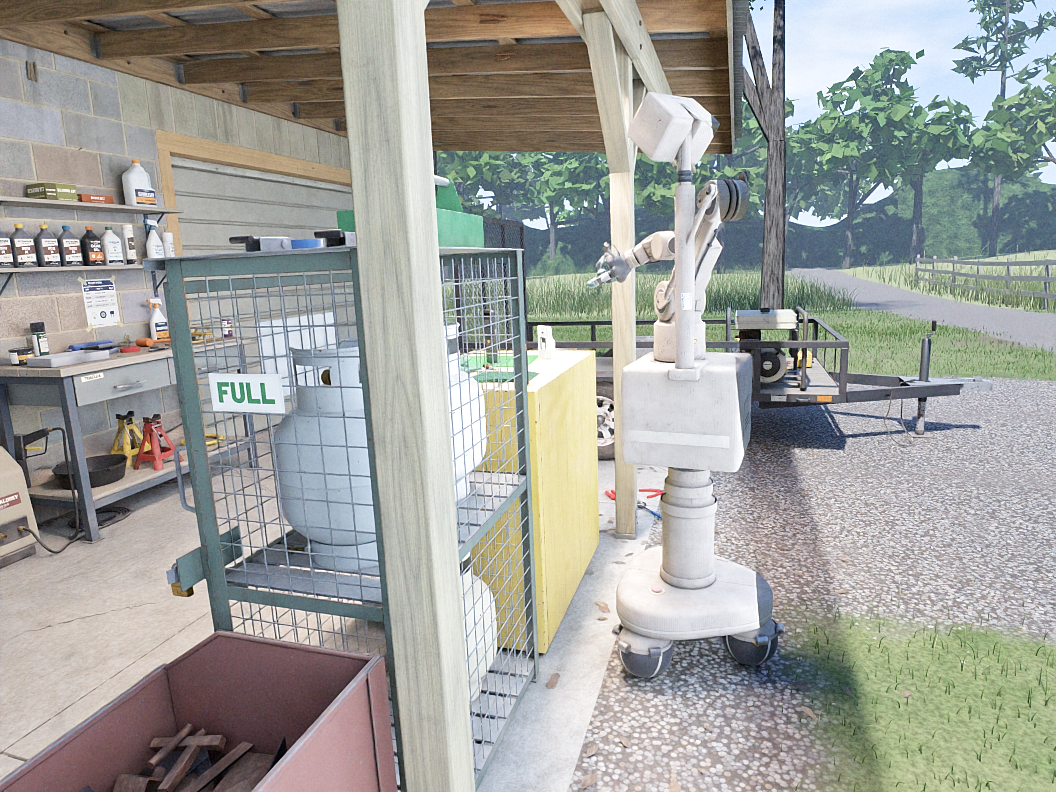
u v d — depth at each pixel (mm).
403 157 866
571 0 2062
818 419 5016
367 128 873
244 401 1188
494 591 2128
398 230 888
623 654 1972
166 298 1214
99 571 2885
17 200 3134
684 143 1655
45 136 3472
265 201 5402
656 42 3373
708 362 1893
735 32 3276
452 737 1046
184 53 3530
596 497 2863
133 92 3989
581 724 1812
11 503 2999
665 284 1893
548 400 2091
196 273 1167
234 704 1234
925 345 4338
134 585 2741
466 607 1745
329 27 3245
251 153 5004
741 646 1980
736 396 1750
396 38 838
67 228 3484
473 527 1541
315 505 1265
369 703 1086
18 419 3375
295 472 1193
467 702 1104
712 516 2003
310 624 2389
